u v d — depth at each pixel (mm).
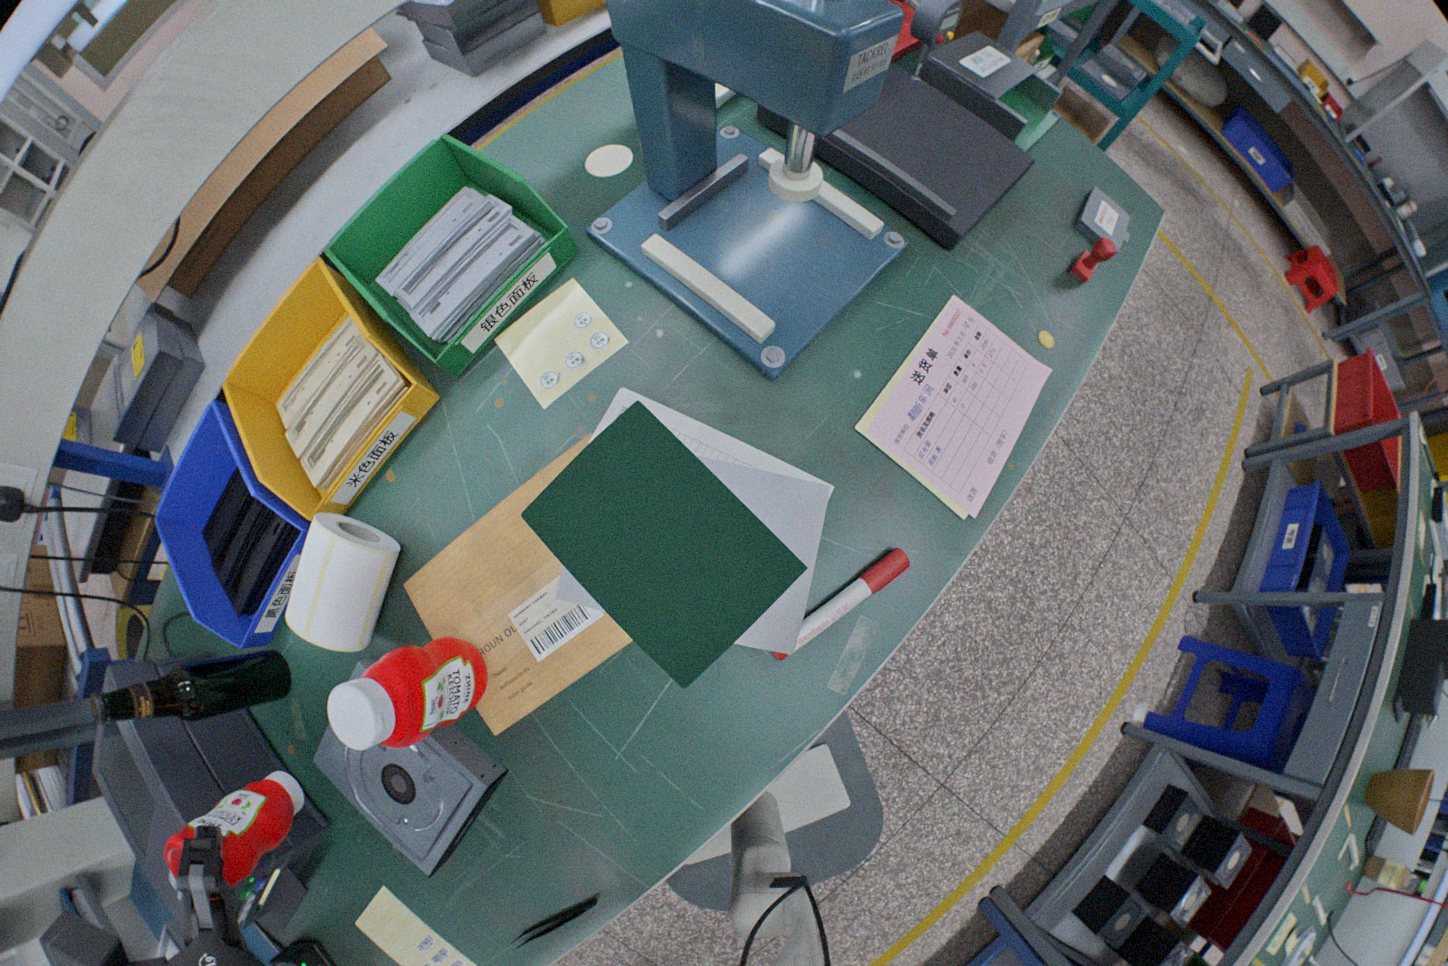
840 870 778
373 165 463
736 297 389
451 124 469
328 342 393
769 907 437
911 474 399
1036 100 456
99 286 162
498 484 399
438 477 400
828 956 356
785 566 391
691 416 407
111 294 178
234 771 288
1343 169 800
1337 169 838
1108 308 428
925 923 1021
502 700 373
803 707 379
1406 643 349
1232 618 1126
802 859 782
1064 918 832
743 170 415
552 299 420
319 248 447
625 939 1017
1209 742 831
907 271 427
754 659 383
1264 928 309
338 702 223
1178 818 784
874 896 1038
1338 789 345
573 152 445
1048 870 1035
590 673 381
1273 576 901
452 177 411
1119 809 885
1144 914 710
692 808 367
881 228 407
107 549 450
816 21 157
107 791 188
